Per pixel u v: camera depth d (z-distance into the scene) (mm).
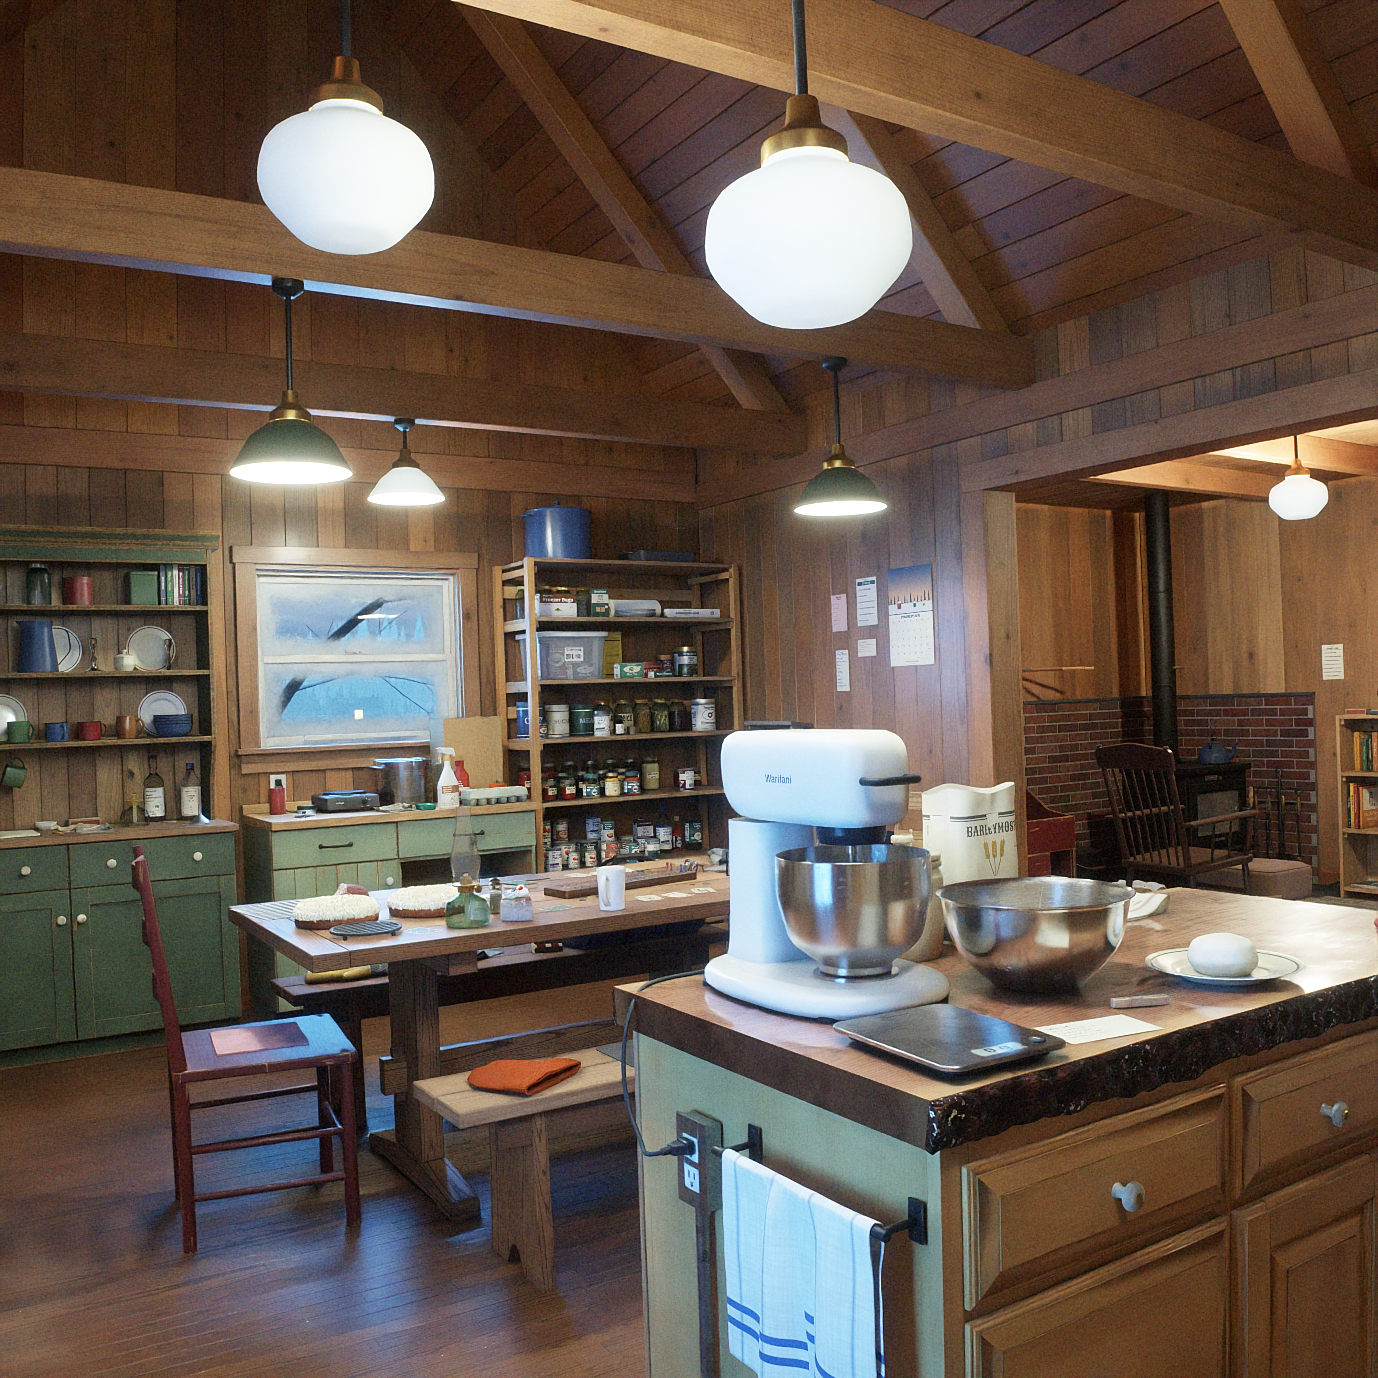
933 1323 1236
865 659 5737
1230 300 4091
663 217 5714
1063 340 4701
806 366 5824
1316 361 3842
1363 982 1604
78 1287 2831
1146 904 2140
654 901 3538
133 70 5370
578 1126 2860
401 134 1804
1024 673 8235
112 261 3120
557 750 6417
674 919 3425
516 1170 2876
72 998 4744
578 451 6516
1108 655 8686
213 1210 3287
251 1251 3027
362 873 5329
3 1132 3933
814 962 1686
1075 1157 1305
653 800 6712
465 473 6153
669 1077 1670
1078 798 8442
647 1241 1733
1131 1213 1347
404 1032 3465
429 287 3519
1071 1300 1302
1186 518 8565
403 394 4986
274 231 3288
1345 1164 1591
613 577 6611
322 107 1832
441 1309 2712
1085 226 4334
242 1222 3206
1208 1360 1419
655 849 6280
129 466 5325
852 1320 1250
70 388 4330
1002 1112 1255
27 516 5129
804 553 6101
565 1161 3603
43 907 4699
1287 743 7930
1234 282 4076
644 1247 1738
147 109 5401
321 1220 3213
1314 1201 1537
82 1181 3503
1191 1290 1403
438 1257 2979
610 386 6626
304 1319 2674
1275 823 8014
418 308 6065
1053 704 8331
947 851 1934
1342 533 7607
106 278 5306
